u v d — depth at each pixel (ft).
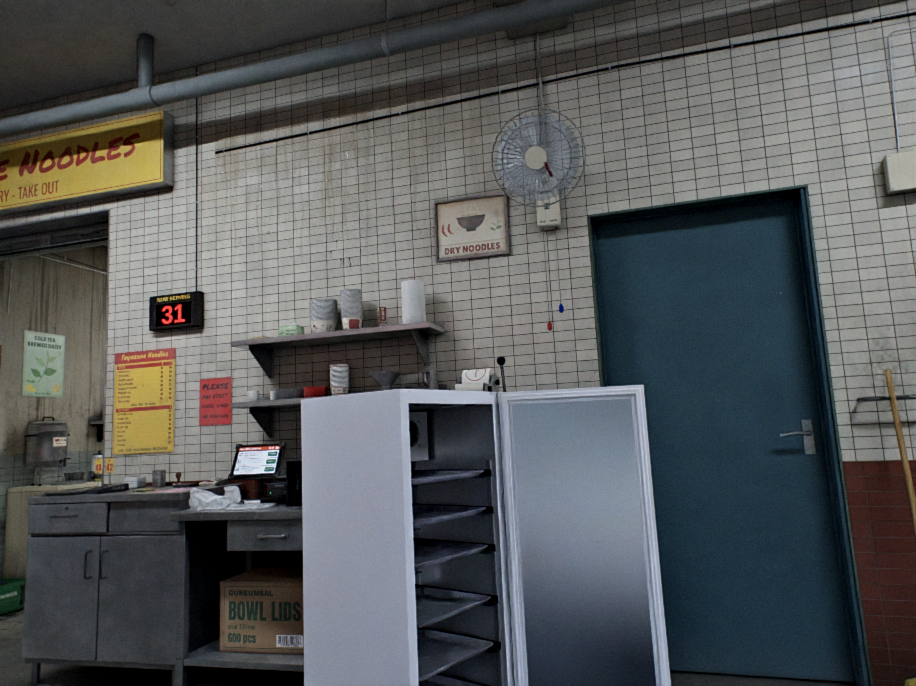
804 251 9.824
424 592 7.420
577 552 6.856
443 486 7.499
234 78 11.471
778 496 9.675
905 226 9.292
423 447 7.547
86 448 19.380
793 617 9.446
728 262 10.251
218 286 12.531
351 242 11.812
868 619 8.880
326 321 11.192
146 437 12.584
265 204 12.439
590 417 7.014
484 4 11.590
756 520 9.722
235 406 11.278
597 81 10.830
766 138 9.961
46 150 13.797
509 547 6.957
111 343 13.106
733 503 9.836
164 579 10.140
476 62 11.506
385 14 10.881
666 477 10.147
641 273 10.615
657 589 6.685
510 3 10.405
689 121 10.322
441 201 11.348
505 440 7.085
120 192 13.294
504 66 11.343
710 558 9.840
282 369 11.920
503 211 11.019
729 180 10.044
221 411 12.171
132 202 13.366
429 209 11.442
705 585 9.818
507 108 11.237
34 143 13.916
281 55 12.723
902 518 8.900
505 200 11.010
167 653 9.972
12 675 11.245
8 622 14.833
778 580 9.552
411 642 5.810
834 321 9.405
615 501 6.869
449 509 7.308
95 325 20.057
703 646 9.734
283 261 12.179
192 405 12.388
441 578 7.416
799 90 9.907
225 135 12.891
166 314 12.619
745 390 9.967
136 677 10.759
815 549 9.463
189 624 10.239
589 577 6.809
